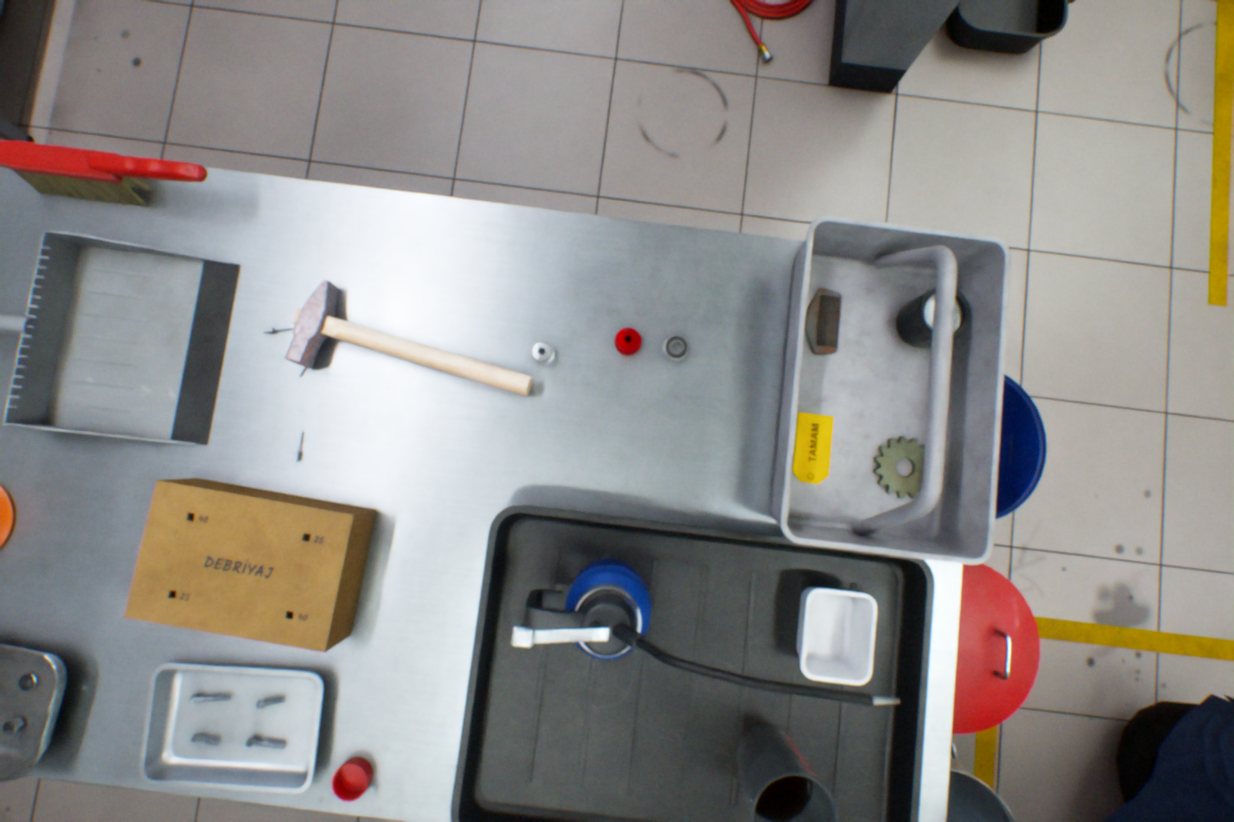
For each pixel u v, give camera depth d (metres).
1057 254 1.652
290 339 0.711
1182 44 1.712
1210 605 1.571
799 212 1.649
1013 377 1.618
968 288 0.697
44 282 0.675
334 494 0.695
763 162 1.660
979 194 1.662
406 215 0.727
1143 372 1.624
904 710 0.663
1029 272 1.644
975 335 0.674
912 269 0.725
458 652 0.682
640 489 0.701
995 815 1.137
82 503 0.690
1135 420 1.612
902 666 0.676
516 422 0.706
